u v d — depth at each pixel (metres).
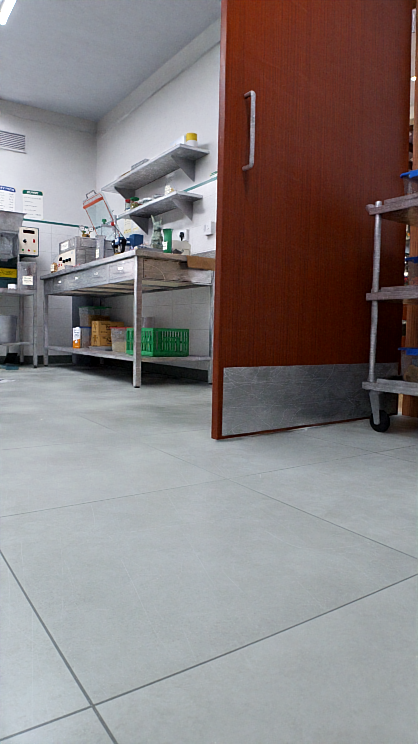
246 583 0.779
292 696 0.530
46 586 0.751
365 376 2.259
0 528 0.965
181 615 0.685
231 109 1.712
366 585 0.777
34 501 1.125
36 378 3.885
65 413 2.313
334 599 0.734
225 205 1.727
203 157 3.890
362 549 0.910
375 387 1.980
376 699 0.526
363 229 2.180
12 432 1.862
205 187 3.866
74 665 0.572
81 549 0.885
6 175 5.160
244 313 1.813
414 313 2.409
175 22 3.741
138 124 4.796
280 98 1.841
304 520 1.051
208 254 3.794
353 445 1.778
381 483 1.324
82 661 0.580
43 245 5.422
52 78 4.634
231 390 1.801
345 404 2.189
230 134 1.717
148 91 4.615
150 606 0.705
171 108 4.276
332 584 0.779
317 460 1.556
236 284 1.782
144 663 0.580
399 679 0.558
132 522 1.019
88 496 1.171
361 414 2.262
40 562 0.829
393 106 2.250
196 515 1.067
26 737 0.463
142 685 0.543
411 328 2.425
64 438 1.785
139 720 0.491
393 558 0.874
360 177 2.144
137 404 2.649
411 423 2.250
